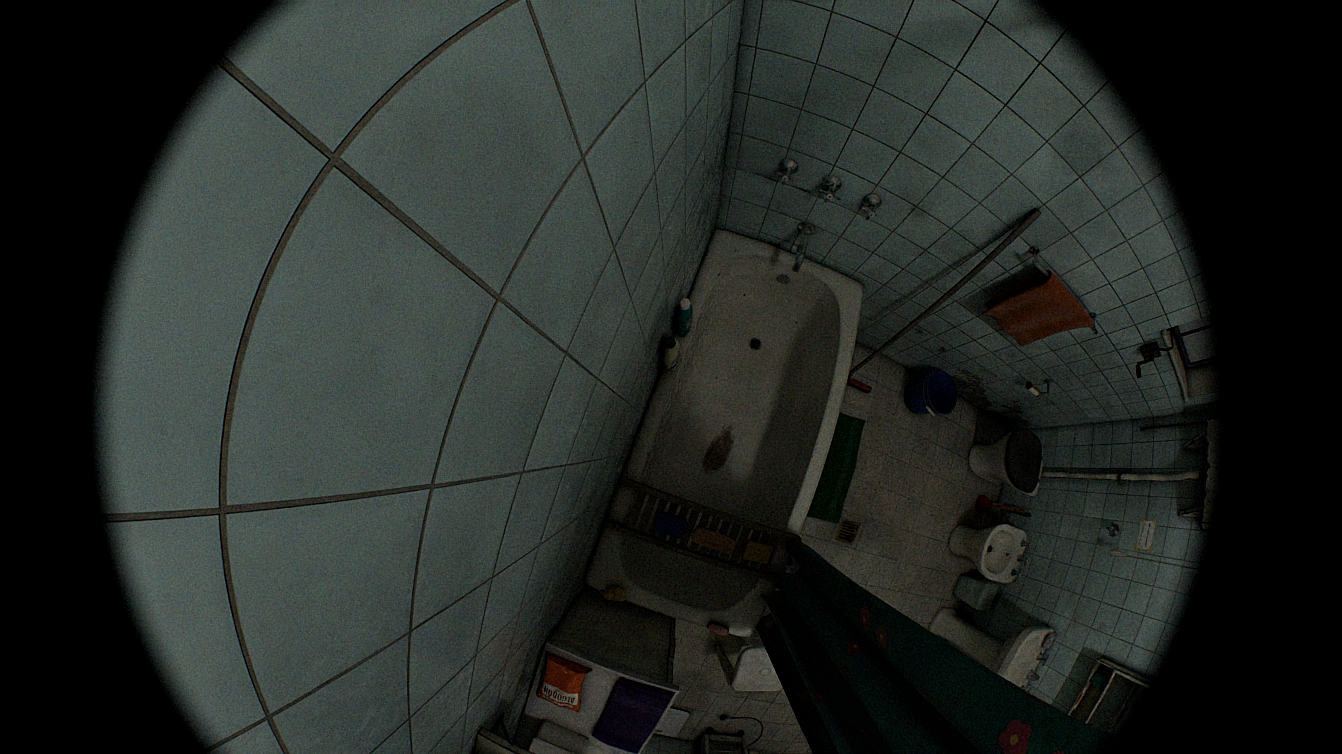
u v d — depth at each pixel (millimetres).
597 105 188
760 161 786
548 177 190
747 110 612
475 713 348
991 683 167
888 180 623
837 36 299
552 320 294
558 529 565
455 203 129
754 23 343
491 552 316
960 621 1228
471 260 162
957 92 262
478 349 204
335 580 110
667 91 277
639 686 706
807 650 703
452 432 203
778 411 1503
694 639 1553
